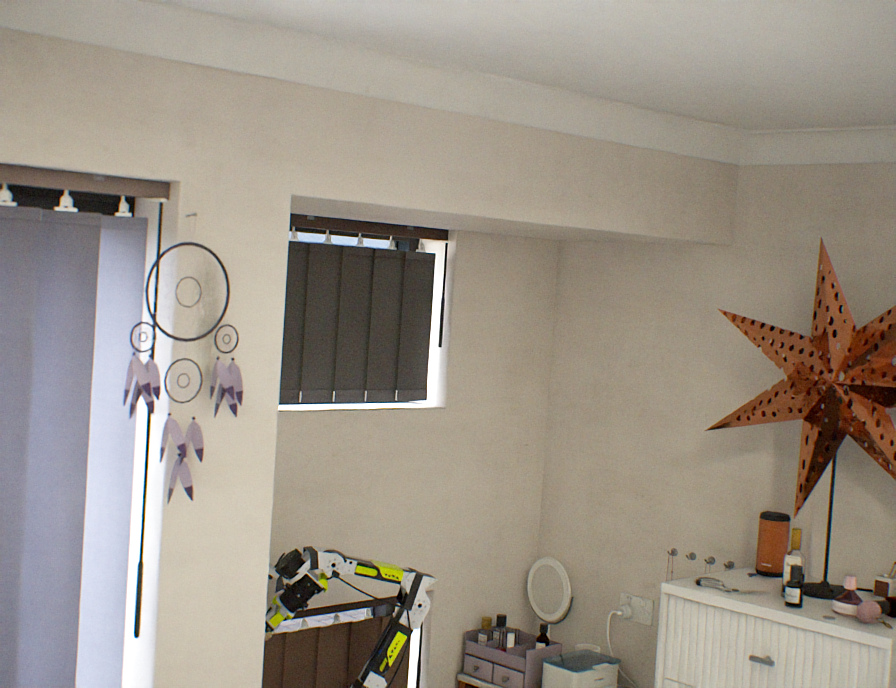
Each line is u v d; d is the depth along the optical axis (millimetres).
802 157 3586
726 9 2134
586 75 2874
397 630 3408
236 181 2601
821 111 3176
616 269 4028
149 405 2470
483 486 4038
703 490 3798
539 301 4147
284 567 3322
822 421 3262
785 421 3618
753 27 2260
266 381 2686
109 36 2384
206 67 2536
